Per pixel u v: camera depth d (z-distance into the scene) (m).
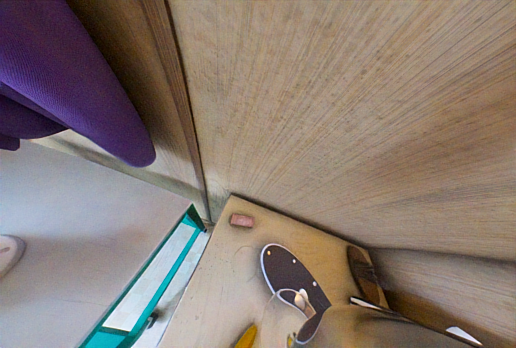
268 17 0.087
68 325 0.217
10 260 0.232
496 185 0.139
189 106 0.156
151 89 0.156
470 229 0.198
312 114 0.126
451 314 0.254
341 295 0.288
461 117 0.103
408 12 0.075
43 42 0.096
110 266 0.253
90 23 0.124
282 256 0.238
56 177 0.308
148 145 0.204
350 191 0.204
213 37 0.102
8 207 0.269
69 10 0.109
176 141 0.228
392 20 0.078
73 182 0.310
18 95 0.132
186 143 0.224
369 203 0.215
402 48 0.084
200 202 0.535
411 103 0.102
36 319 0.216
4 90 0.128
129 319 0.627
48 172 0.310
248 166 0.227
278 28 0.089
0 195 0.275
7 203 0.271
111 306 0.238
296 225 0.349
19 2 0.091
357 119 0.119
